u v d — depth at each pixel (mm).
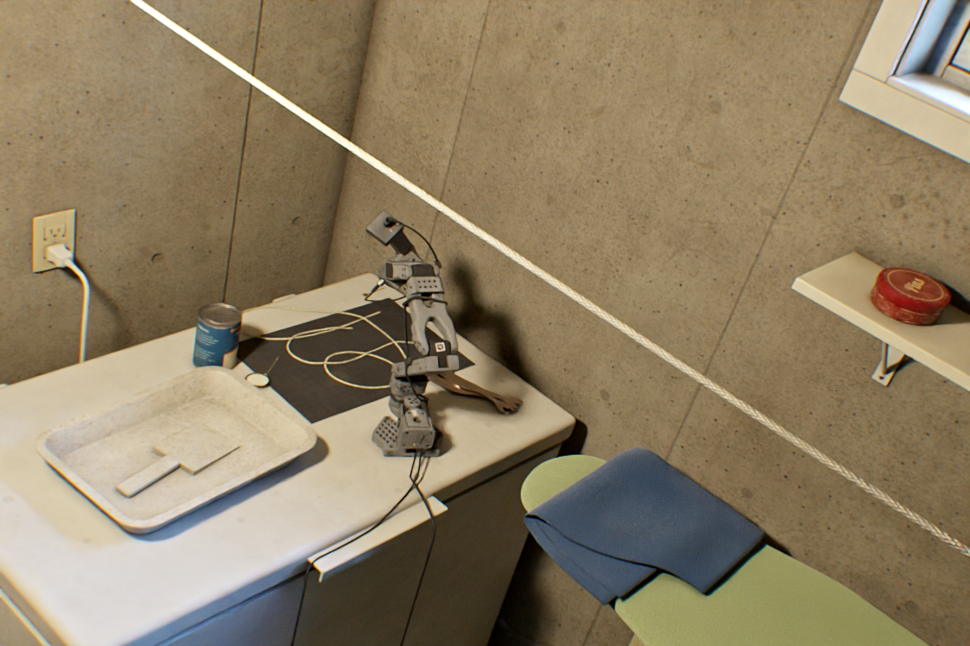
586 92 1943
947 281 1638
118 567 1637
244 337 2115
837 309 1587
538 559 2395
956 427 1699
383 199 2357
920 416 1731
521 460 2064
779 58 1698
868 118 1638
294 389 2023
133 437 1845
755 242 1822
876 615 1814
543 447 2095
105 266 2115
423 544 1999
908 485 1780
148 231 2137
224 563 1682
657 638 1683
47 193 1937
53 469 1761
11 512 1677
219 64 2026
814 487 1894
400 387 1939
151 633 1577
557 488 1900
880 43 1581
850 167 1679
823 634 1757
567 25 1925
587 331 2109
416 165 2264
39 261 2000
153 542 1686
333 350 2135
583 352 2132
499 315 2244
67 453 1784
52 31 1773
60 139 1893
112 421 1829
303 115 907
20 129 1833
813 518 1915
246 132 2160
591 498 1850
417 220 2311
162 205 2123
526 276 2165
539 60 1986
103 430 1821
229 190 2216
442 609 2217
